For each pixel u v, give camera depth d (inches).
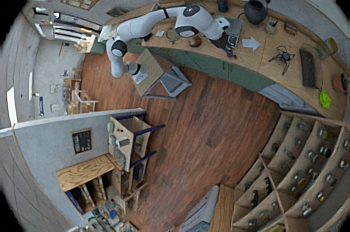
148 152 84.79
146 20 13.89
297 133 29.25
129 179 70.77
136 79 40.62
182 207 83.48
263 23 17.97
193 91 66.70
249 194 40.65
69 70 134.70
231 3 19.72
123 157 54.09
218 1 18.07
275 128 44.68
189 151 72.86
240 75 35.05
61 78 124.30
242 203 42.37
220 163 64.50
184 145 73.91
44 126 21.49
